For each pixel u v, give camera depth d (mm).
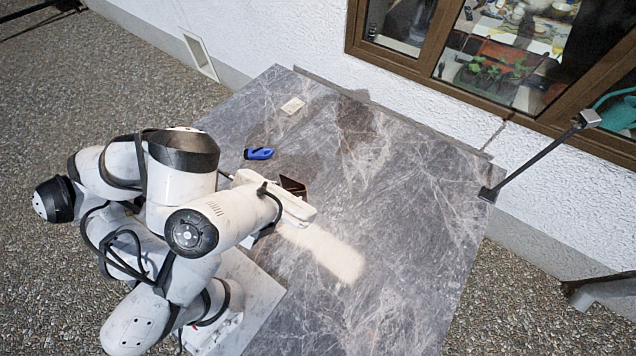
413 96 1314
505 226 1560
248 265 858
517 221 1470
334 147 1157
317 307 801
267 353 737
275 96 1353
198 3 1912
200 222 295
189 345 728
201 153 347
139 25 2931
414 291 824
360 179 1061
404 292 823
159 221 332
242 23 1756
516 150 1176
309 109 1296
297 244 913
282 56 1742
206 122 1252
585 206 1161
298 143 1172
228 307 704
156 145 329
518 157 1193
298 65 1704
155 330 457
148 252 510
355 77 1467
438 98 1236
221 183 1057
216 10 1836
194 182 353
